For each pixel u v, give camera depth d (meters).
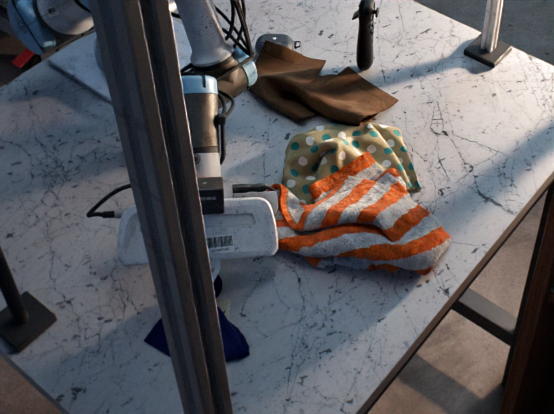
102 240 1.209
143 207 0.556
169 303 0.627
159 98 0.501
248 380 1.059
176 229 0.559
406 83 1.445
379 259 1.142
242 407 1.034
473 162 1.319
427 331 1.129
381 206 1.185
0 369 2.057
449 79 1.453
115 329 1.108
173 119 0.509
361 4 1.376
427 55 1.497
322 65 1.469
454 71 1.468
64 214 1.241
